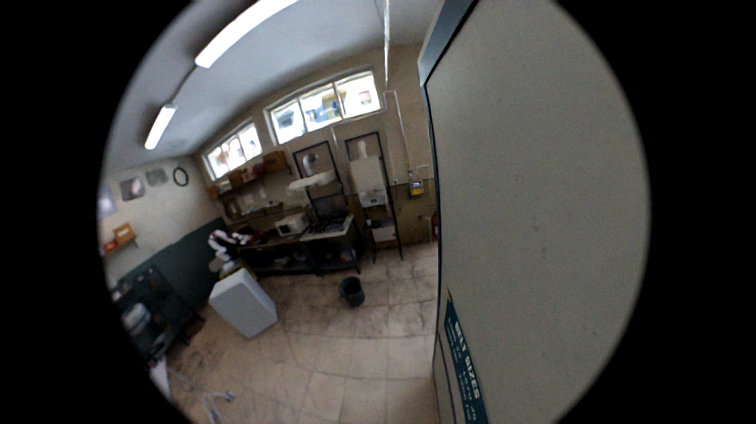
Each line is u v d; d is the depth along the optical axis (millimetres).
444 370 441
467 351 207
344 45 1284
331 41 1163
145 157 1062
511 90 69
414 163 2113
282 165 2086
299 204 2558
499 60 66
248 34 665
